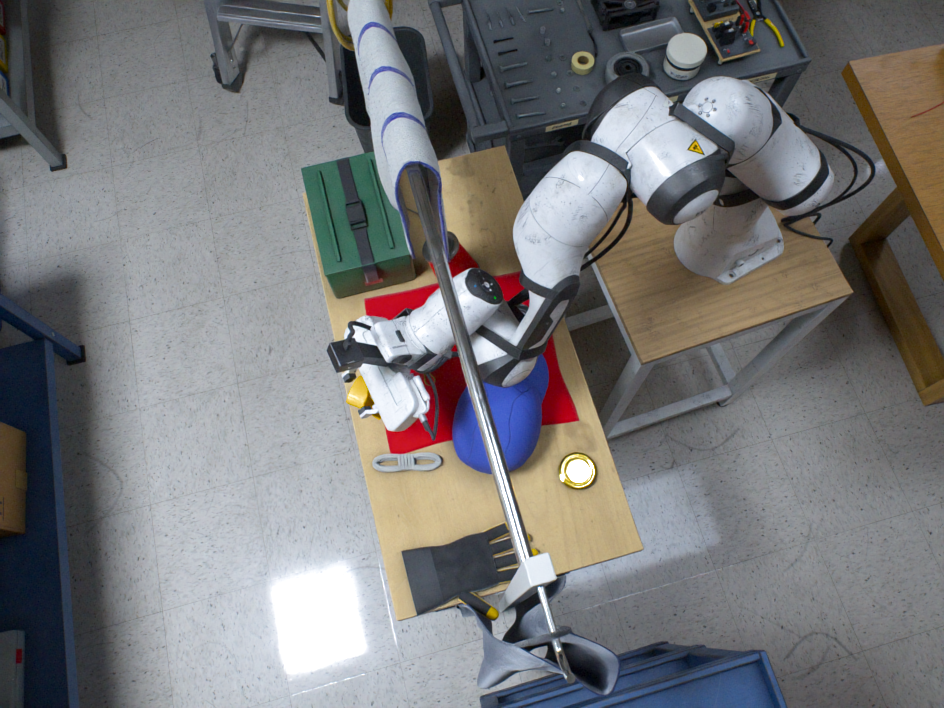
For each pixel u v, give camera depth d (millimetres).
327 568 2060
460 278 1093
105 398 2245
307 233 2443
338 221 1412
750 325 1444
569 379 1410
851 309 2326
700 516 2101
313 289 2370
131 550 2083
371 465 1355
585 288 2361
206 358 2288
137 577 2057
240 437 2197
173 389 2253
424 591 1258
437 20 1792
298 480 2150
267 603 2029
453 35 2737
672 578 2042
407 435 1373
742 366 2261
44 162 2554
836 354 2272
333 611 2020
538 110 1714
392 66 1009
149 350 2300
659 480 2139
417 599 1255
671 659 1462
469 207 1548
